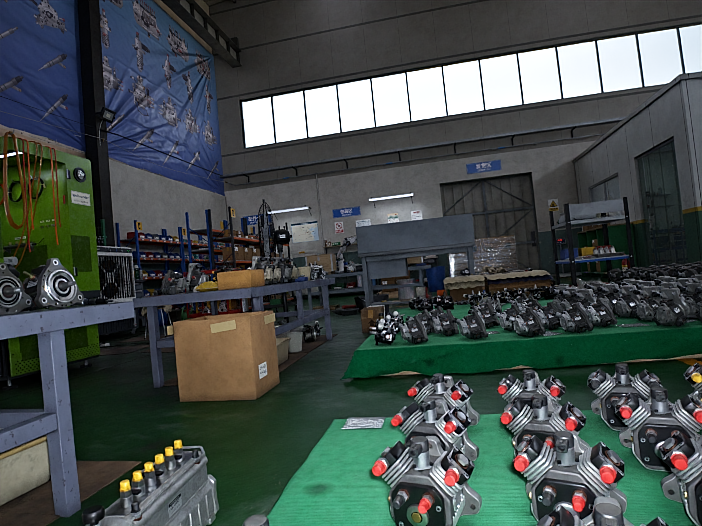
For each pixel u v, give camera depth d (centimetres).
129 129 906.4
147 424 188.7
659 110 679.7
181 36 1143.1
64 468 112.6
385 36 1218.0
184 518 93.6
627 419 82.0
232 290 239.3
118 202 857.8
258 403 207.0
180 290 251.6
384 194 1217.0
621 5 1098.4
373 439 110.0
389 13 1216.0
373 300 544.8
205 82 1246.5
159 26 1044.8
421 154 1197.5
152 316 261.3
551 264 1131.0
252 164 1293.9
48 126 708.8
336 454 102.8
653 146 711.3
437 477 65.6
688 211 629.8
